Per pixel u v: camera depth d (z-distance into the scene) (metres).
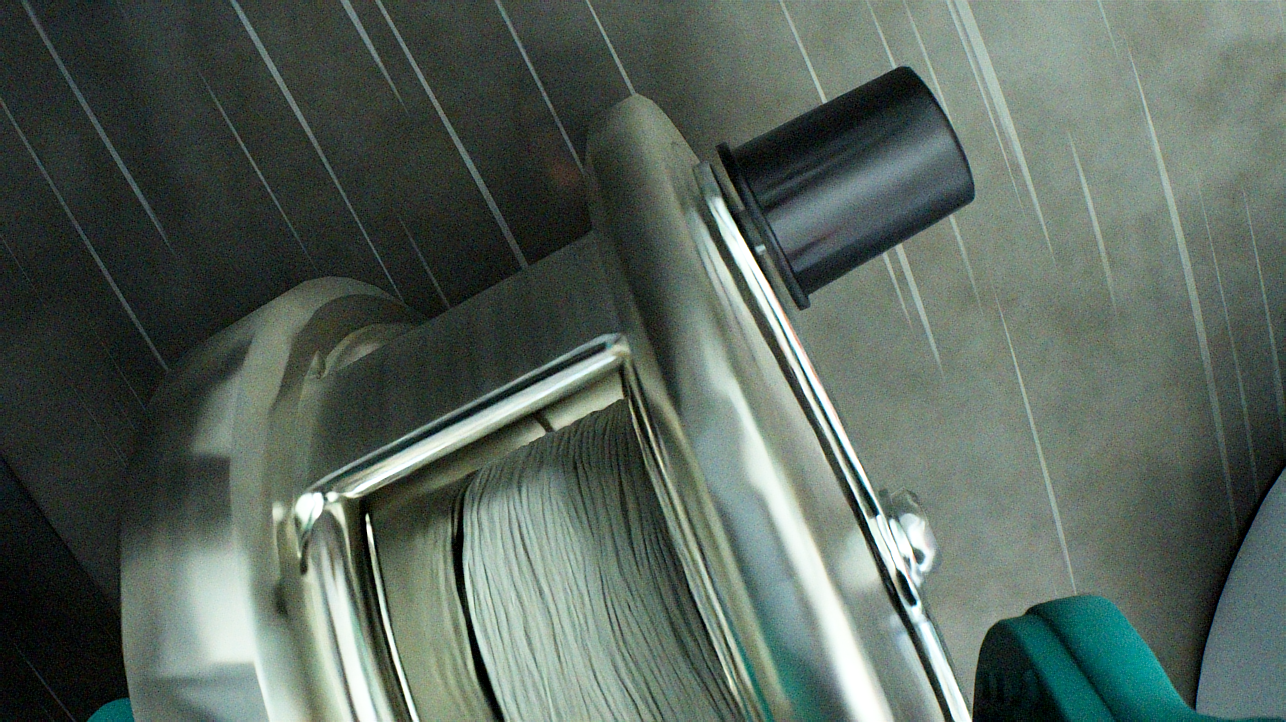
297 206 0.149
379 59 0.140
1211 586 0.150
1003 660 0.083
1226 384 0.137
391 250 0.150
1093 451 0.145
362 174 0.146
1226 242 0.129
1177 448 0.142
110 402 0.167
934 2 0.125
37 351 0.165
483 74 0.138
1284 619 0.132
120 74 0.145
